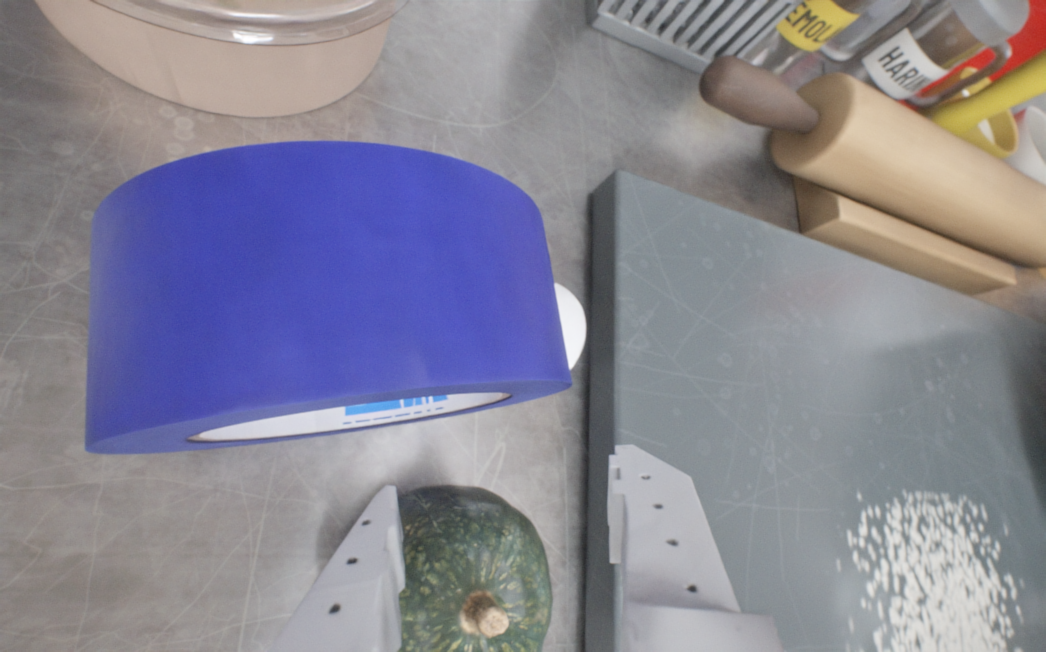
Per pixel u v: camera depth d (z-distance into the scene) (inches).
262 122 8.01
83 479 5.96
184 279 3.31
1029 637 11.46
